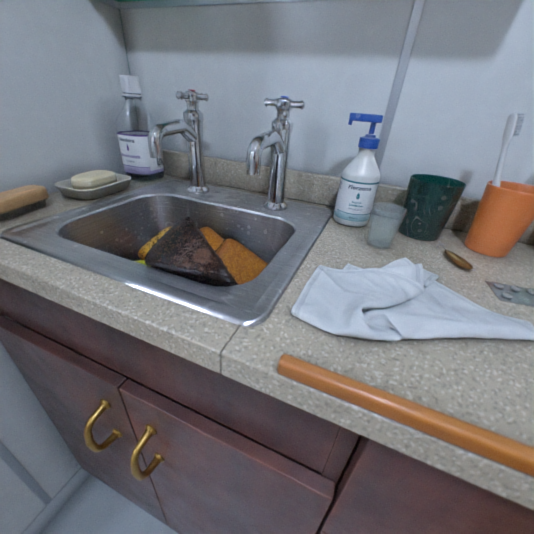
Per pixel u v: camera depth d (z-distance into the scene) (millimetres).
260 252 531
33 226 395
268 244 518
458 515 221
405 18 405
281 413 285
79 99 537
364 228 476
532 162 423
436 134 454
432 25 397
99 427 515
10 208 404
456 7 380
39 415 633
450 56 405
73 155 554
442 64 412
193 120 503
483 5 369
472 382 217
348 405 195
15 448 600
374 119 404
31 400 606
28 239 359
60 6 472
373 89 459
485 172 451
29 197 428
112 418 459
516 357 242
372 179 433
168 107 622
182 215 571
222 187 632
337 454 280
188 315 261
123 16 567
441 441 177
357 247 410
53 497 732
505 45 378
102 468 674
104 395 421
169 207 573
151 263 317
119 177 585
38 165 502
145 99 636
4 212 397
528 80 385
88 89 548
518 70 384
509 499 191
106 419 475
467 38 389
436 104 436
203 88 571
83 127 558
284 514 361
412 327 249
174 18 530
